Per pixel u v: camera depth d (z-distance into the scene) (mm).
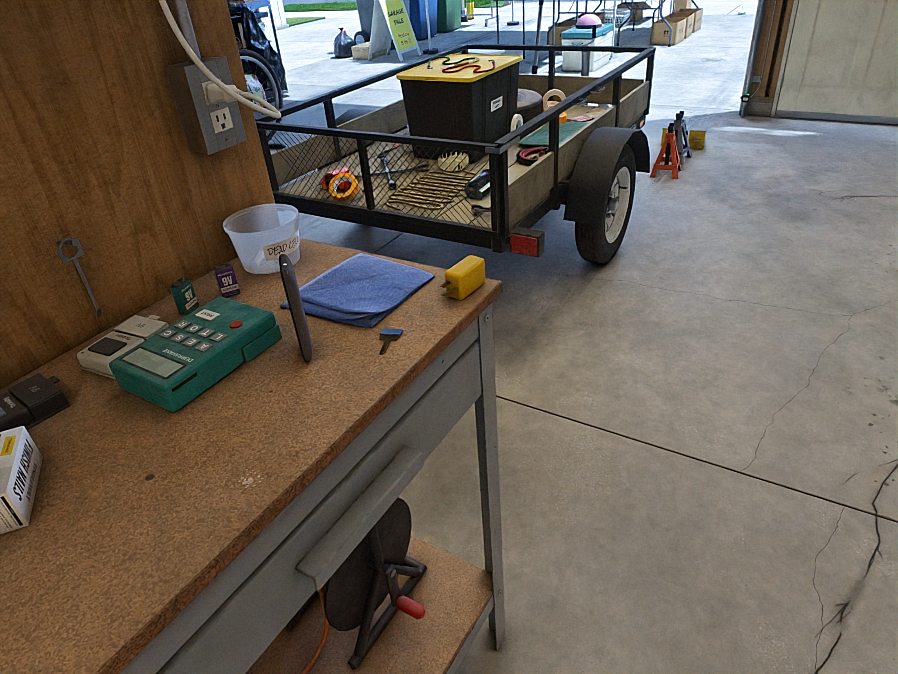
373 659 1126
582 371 2150
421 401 780
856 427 1823
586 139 2580
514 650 1344
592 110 3333
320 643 1140
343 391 691
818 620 1345
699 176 3612
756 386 2013
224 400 694
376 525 1097
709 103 4930
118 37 772
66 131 747
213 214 959
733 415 1907
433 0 8836
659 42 7204
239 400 691
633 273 2703
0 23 662
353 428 643
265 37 5991
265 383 715
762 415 1897
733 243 2869
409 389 751
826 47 4122
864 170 3504
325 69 7541
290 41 9966
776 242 2846
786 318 2325
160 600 484
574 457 1811
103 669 442
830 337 2204
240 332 736
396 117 3218
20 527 556
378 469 726
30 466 598
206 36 876
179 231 915
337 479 665
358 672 1108
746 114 4577
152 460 620
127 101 802
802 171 3559
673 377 2084
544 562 1523
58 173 750
